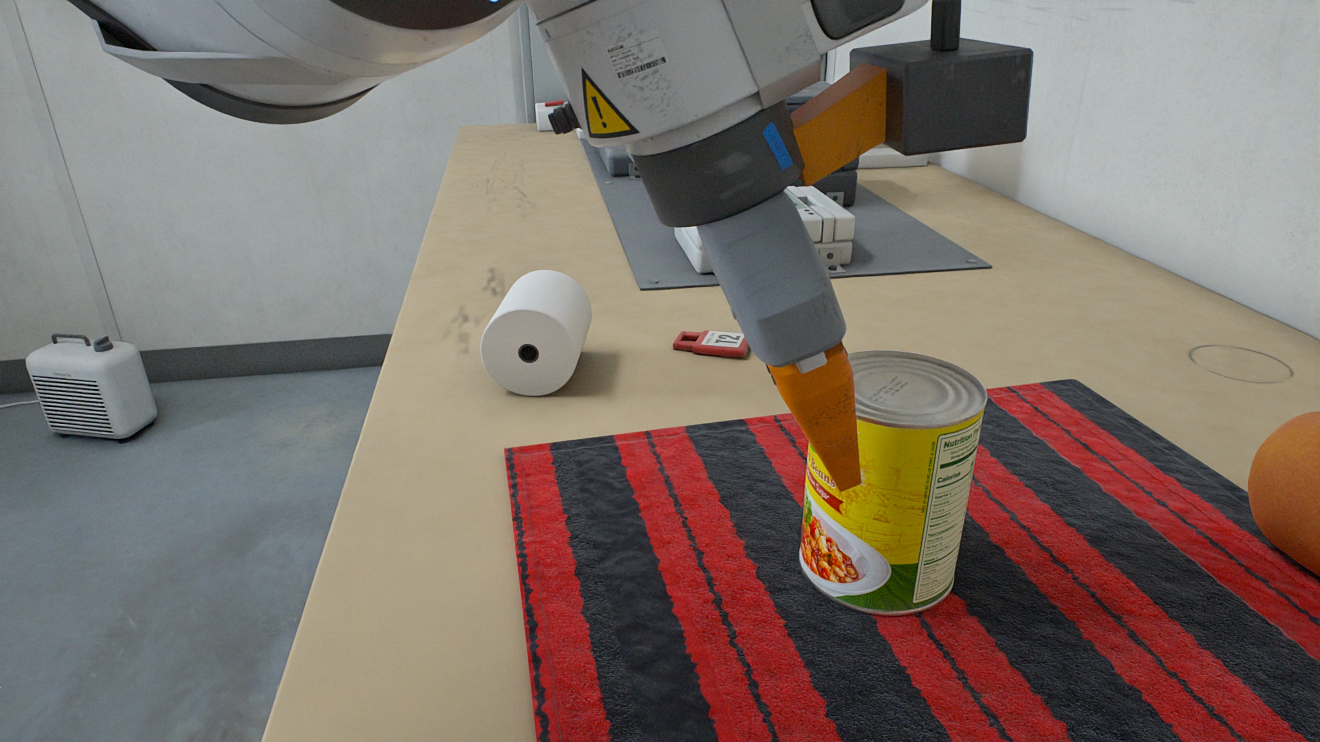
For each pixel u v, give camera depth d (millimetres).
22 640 1389
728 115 285
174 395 2189
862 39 1529
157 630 1408
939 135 293
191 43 254
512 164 1297
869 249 886
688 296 771
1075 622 379
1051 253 880
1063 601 392
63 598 1482
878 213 1016
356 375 2291
